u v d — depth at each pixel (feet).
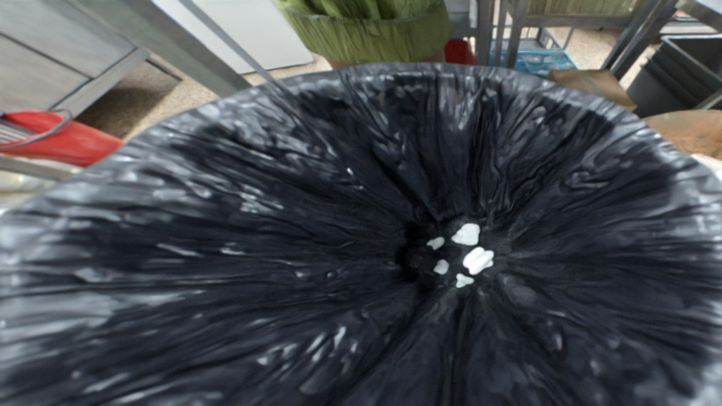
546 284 0.845
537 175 0.948
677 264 0.418
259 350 0.426
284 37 3.870
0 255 0.309
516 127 0.736
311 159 0.682
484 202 1.645
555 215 0.956
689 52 2.419
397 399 0.395
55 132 2.078
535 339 0.628
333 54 1.284
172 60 0.668
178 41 0.631
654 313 0.392
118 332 0.343
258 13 3.473
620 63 2.312
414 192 1.325
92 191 0.379
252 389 0.378
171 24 0.621
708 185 0.420
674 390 0.287
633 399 0.306
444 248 2.039
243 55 2.494
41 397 0.260
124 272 0.380
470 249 1.937
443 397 0.467
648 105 2.555
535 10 2.168
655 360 0.333
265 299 0.578
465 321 1.050
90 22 2.959
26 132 2.268
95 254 0.366
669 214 0.449
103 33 3.059
